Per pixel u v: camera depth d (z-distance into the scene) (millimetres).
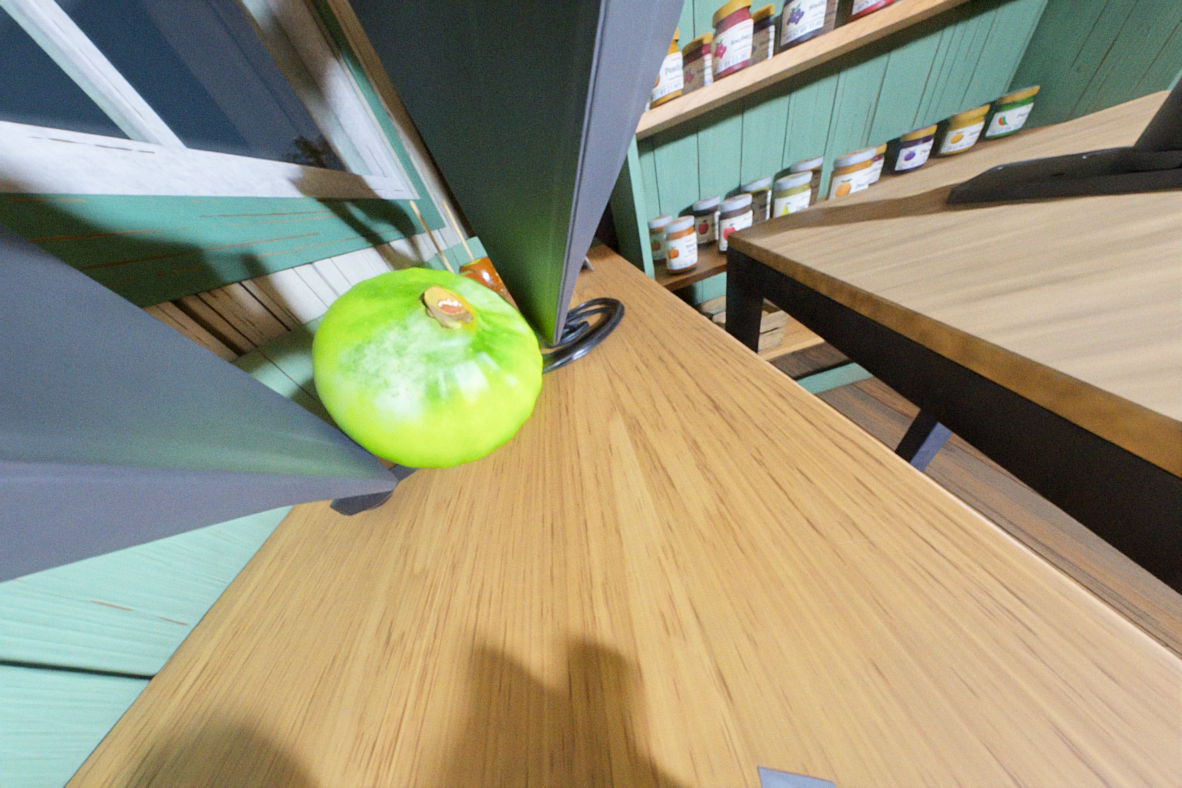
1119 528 100
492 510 142
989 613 68
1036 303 133
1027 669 61
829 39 502
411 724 87
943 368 147
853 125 797
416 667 99
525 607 102
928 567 78
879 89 757
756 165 831
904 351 166
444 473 177
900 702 63
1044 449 115
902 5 486
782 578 86
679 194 855
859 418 949
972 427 140
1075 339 114
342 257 343
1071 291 132
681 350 198
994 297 144
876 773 57
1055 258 151
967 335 132
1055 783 51
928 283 169
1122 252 140
